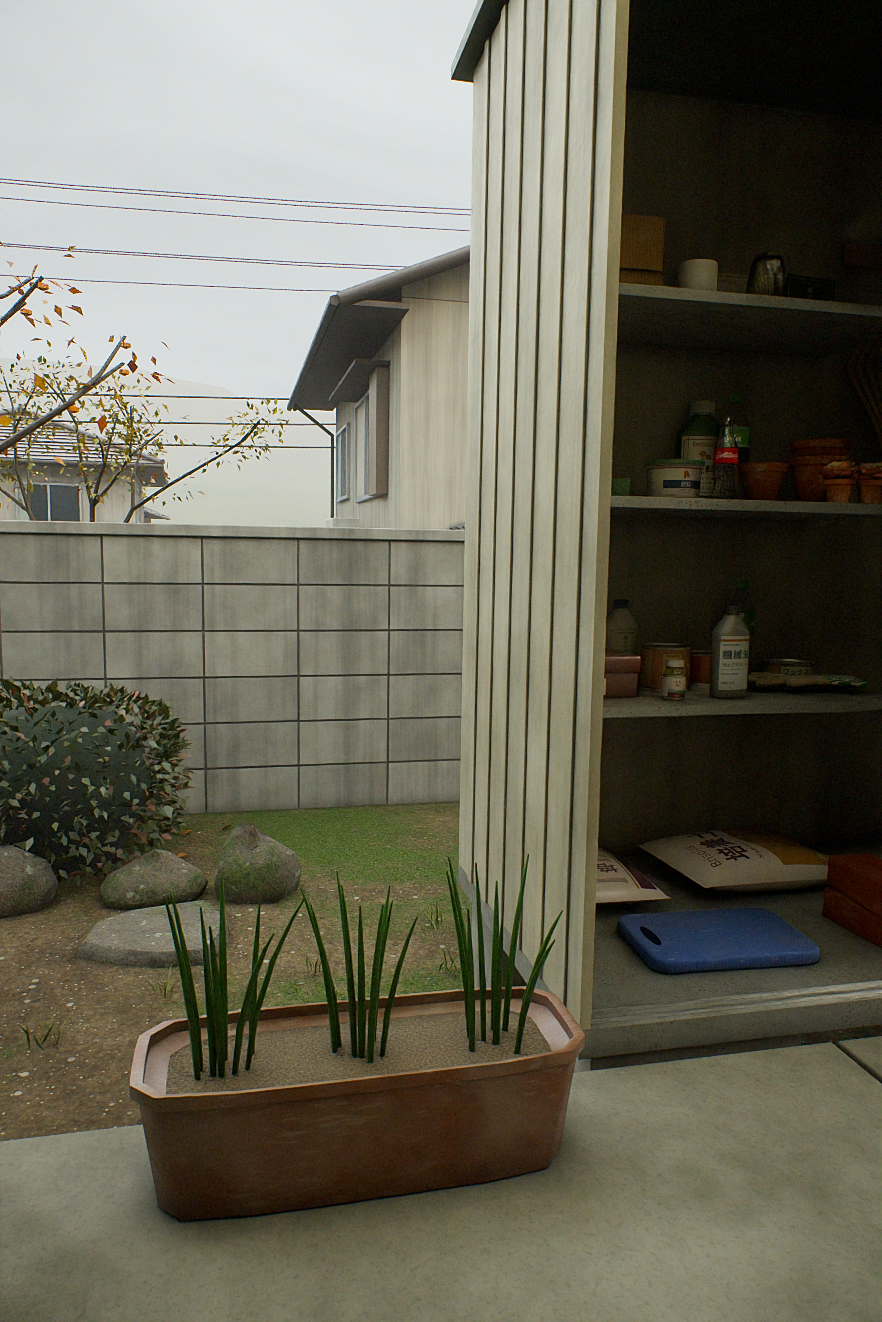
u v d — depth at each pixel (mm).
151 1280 1013
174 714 3911
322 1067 1174
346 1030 1267
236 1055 1150
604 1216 1122
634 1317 974
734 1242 1083
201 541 3857
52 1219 1102
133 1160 1210
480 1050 1221
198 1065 1141
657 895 1941
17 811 3063
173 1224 1097
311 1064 1181
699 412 2108
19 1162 1202
